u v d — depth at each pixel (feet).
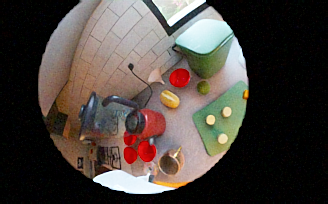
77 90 1.416
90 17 0.599
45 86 0.406
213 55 0.494
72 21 0.364
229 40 0.341
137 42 1.034
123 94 1.912
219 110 0.593
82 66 1.061
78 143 3.281
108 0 0.486
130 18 0.745
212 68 0.666
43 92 0.385
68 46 0.585
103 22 0.692
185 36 0.734
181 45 0.733
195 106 0.882
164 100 1.129
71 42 0.600
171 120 1.057
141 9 0.671
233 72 0.572
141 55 1.219
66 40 0.475
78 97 1.593
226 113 0.463
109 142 2.055
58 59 0.506
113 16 0.671
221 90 0.669
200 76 0.943
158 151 0.929
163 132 1.002
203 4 0.563
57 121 1.623
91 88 1.495
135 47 1.089
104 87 1.574
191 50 0.606
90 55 0.977
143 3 0.609
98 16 0.608
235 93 0.485
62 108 1.836
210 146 0.484
